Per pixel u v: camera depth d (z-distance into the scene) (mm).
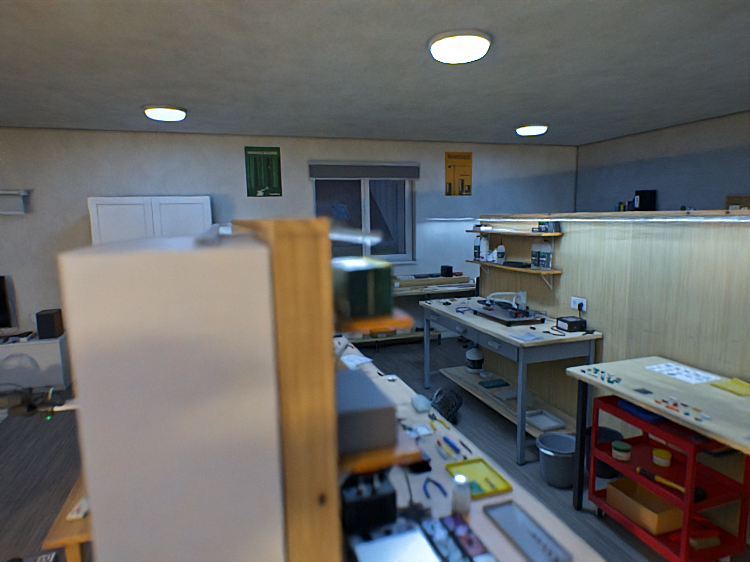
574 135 6165
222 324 853
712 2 2297
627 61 3173
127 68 3114
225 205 5667
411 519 1383
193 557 892
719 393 2317
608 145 6546
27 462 3497
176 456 858
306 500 938
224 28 2494
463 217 6517
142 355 818
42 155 5031
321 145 5927
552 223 3650
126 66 3074
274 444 913
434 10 2325
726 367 2543
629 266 3108
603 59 3121
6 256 5048
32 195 5050
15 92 3631
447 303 4521
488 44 2702
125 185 5310
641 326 3048
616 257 3206
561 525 1361
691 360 2733
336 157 6005
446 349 6229
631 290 3105
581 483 2781
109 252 794
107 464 823
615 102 4353
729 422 1999
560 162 7052
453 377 4625
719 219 2389
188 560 890
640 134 6043
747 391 2319
